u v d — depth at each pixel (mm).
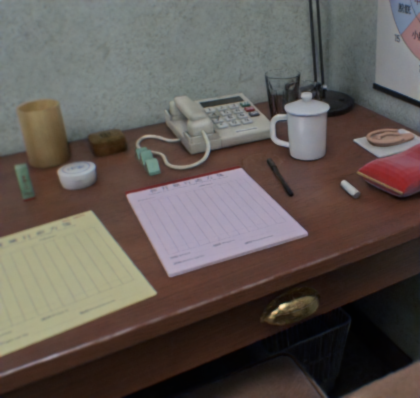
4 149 1148
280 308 813
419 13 1155
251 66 1385
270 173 1057
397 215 913
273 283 770
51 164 1089
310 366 1627
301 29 1421
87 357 655
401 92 1269
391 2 1220
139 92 1259
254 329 821
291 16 1392
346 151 1147
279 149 1159
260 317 818
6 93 1110
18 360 624
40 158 1078
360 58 1377
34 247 833
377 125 1278
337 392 1543
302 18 1410
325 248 828
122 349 678
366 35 1334
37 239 853
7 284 750
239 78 1380
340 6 1394
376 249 858
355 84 1424
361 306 1684
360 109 1377
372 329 1645
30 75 1122
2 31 1065
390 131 1195
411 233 888
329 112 1324
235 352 1684
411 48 1203
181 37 1263
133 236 861
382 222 894
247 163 1098
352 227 881
